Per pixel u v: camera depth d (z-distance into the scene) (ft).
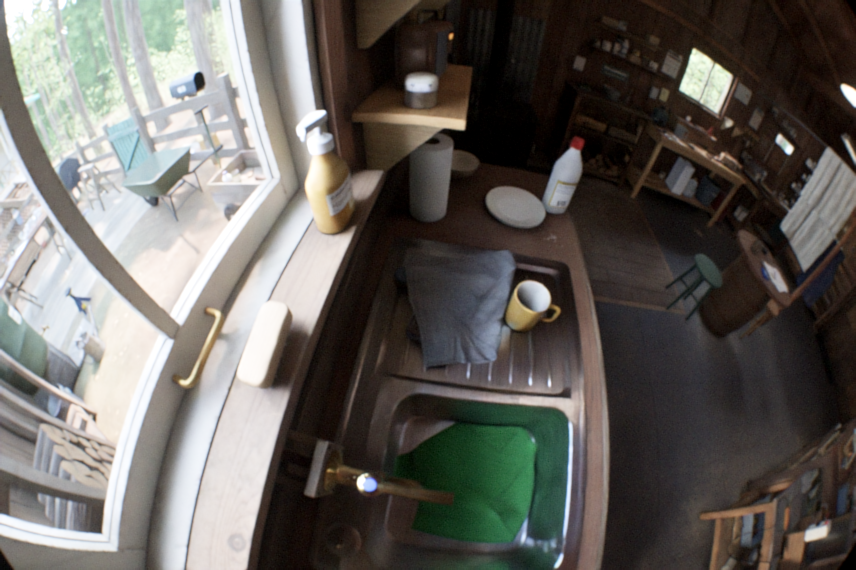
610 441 3.945
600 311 5.632
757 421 3.458
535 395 1.739
